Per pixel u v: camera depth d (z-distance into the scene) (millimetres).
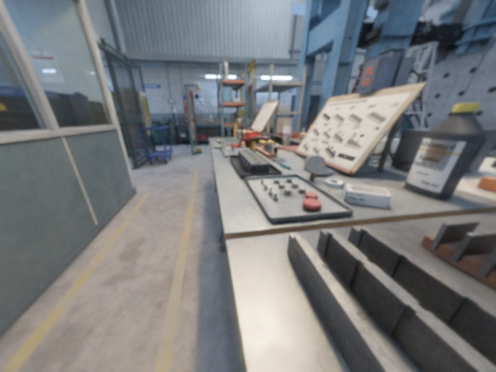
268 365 168
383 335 191
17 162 1085
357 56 17369
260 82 7070
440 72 5214
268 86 2246
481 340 174
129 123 3650
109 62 3162
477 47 4545
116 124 2259
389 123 613
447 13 4771
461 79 4834
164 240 1655
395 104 623
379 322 200
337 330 178
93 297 1146
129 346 903
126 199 2365
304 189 519
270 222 389
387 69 708
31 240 1130
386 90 681
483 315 170
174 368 823
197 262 1402
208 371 812
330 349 179
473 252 270
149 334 948
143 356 865
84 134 1664
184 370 816
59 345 920
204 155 5224
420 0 3594
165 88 6639
